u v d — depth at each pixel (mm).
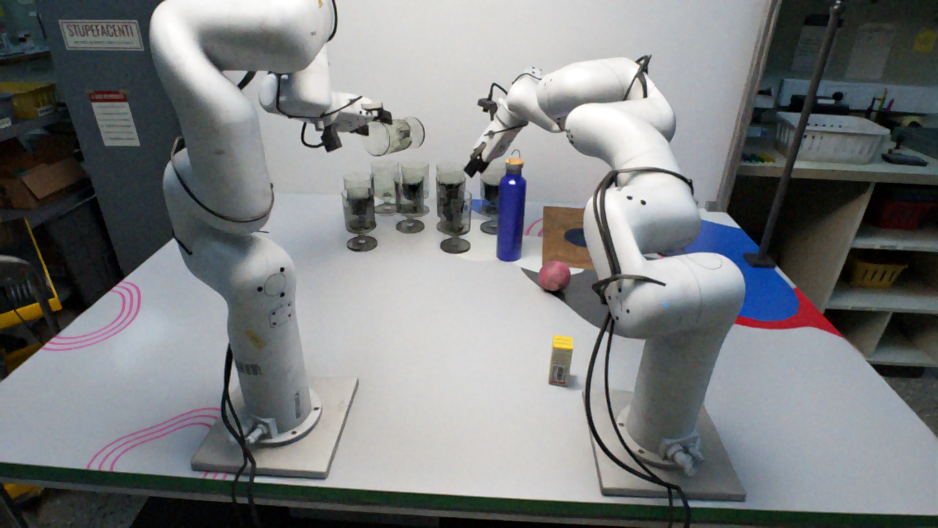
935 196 1828
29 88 2245
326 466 742
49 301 1375
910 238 1852
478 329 1065
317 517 1267
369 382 921
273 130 1605
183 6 563
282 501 767
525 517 755
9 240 1670
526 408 872
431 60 1485
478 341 1030
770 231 1287
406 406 871
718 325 654
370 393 896
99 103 1930
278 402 754
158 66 550
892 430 836
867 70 2056
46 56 3864
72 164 2363
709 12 1388
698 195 1633
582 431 830
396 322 1081
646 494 722
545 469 764
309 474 738
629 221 642
